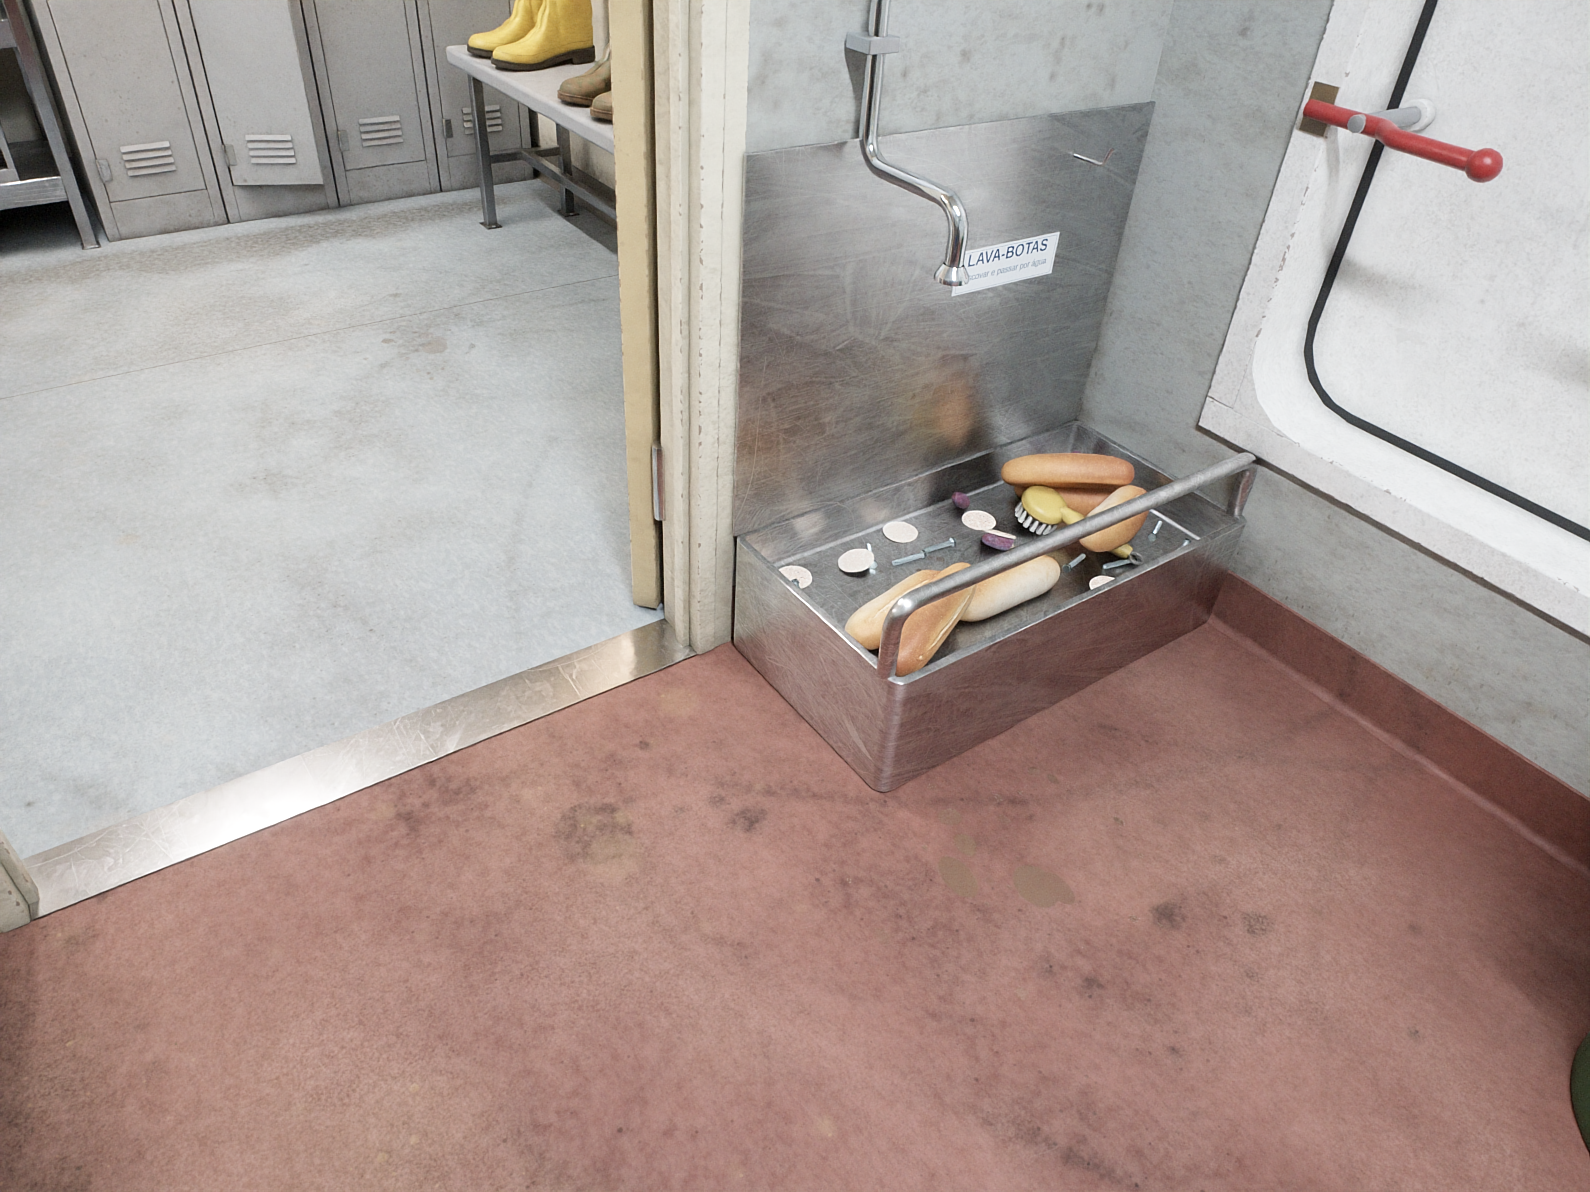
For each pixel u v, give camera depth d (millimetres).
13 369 2160
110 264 2616
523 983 1143
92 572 1651
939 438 1630
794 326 1337
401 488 1890
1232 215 1468
